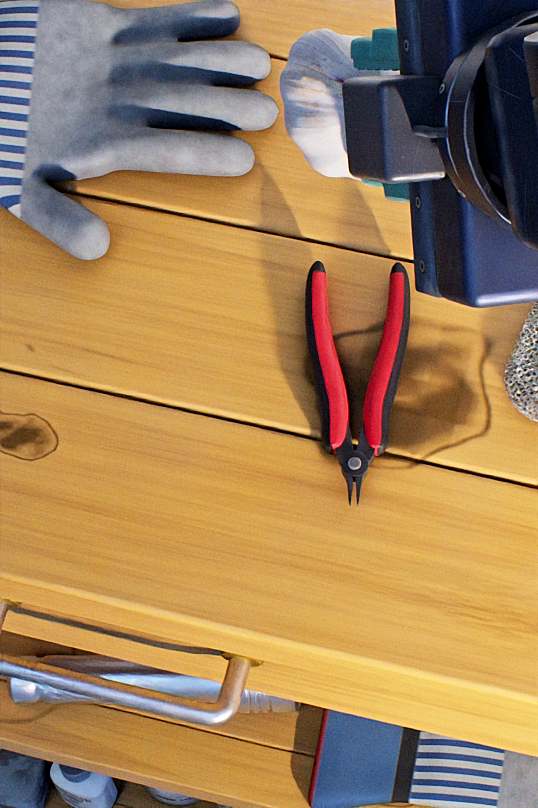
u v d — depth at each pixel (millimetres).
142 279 967
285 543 903
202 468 923
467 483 903
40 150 983
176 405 939
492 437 911
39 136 986
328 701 1020
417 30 616
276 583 896
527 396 909
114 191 989
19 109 991
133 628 927
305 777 1305
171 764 1321
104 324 959
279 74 1005
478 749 1273
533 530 890
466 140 564
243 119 979
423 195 631
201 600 897
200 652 1004
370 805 1292
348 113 625
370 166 613
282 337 945
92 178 993
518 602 877
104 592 904
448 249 615
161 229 977
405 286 934
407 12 622
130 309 961
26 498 928
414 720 1008
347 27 1012
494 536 891
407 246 956
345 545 899
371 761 1285
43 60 1001
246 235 969
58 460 934
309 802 1282
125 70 998
